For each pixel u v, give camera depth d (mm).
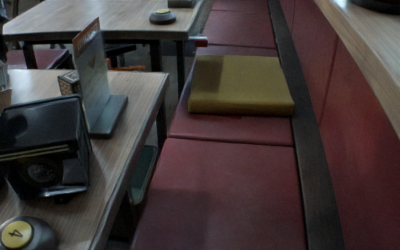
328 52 778
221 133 964
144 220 711
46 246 321
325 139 770
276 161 863
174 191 782
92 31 484
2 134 352
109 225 393
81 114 431
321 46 851
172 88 2055
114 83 651
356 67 573
